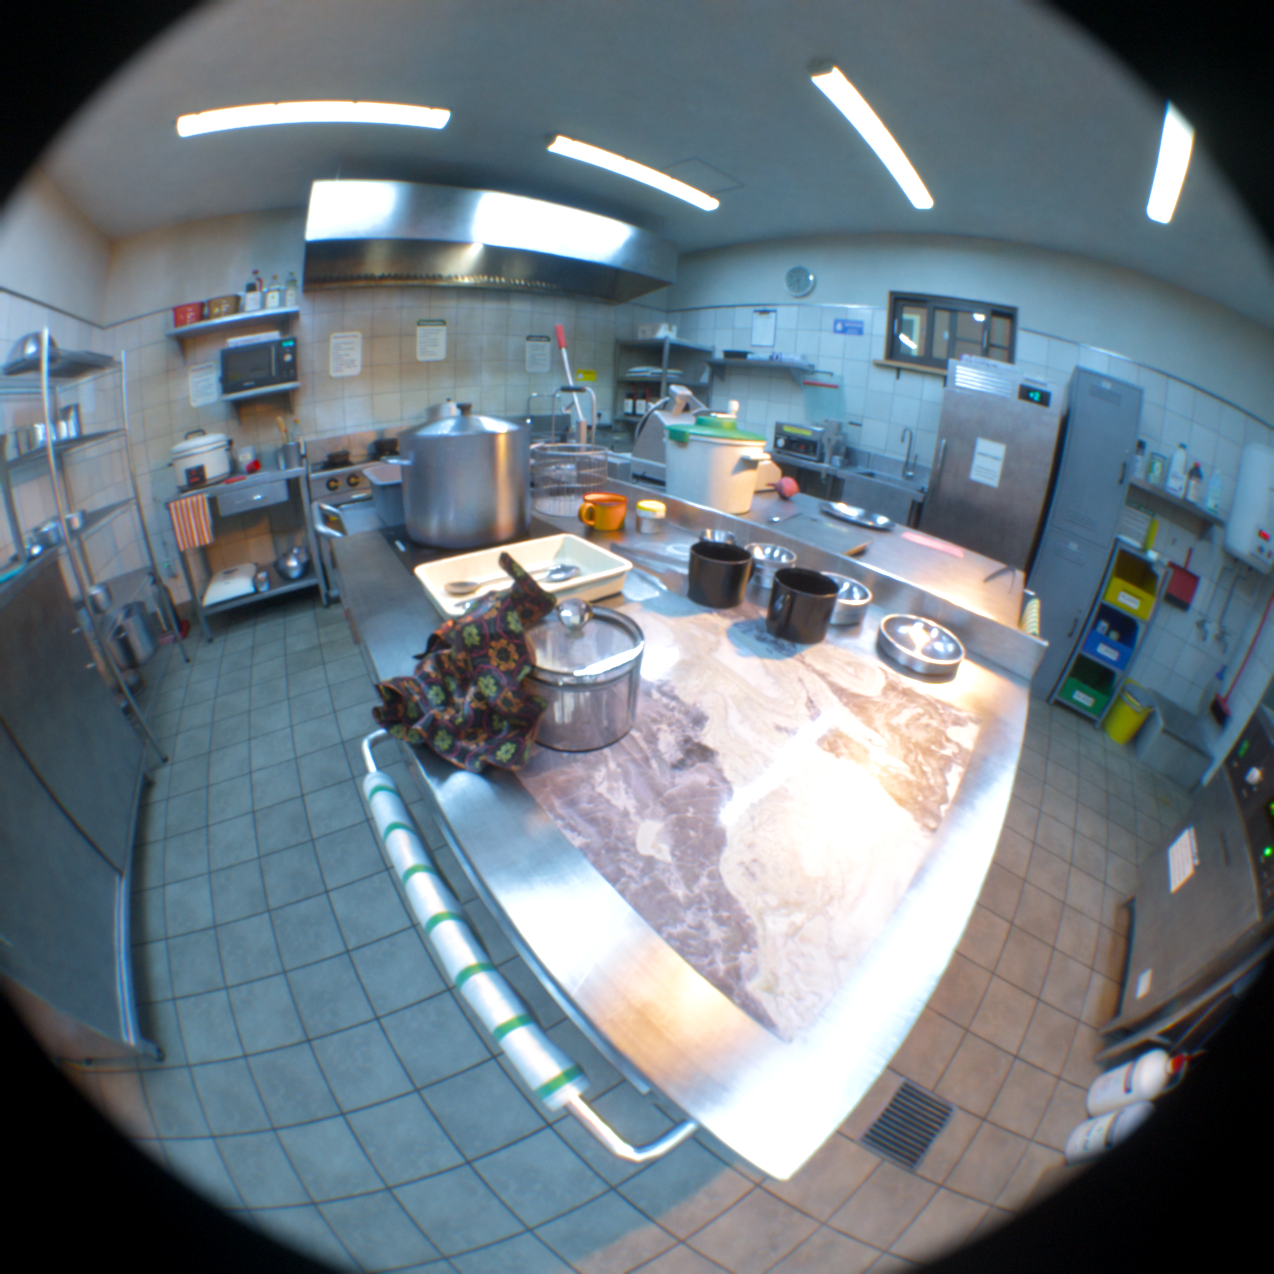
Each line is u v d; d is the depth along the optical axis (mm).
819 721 418
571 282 2884
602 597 648
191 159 548
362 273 1952
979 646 535
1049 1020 389
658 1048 154
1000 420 1460
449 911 248
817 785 340
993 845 254
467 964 209
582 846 285
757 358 2835
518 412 3148
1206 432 760
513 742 335
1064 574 1493
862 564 673
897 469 2487
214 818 912
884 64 494
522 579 390
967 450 1642
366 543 824
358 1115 330
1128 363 1062
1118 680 1405
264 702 1464
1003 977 578
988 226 1286
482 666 343
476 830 289
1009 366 1394
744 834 298
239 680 1554
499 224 1786
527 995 709
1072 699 1530
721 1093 126
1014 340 1609
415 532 777
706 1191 268
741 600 645
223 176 809
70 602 612
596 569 717
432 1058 518
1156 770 1022
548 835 293
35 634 416
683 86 902
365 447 2479
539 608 369
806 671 500
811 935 216
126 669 1132
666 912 239
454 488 723
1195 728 957
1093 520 1306
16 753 255
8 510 353
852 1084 116
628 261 2370
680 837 296
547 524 952
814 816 310
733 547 673
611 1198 259
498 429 712
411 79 699
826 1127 94
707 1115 113
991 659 521
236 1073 281
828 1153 305
